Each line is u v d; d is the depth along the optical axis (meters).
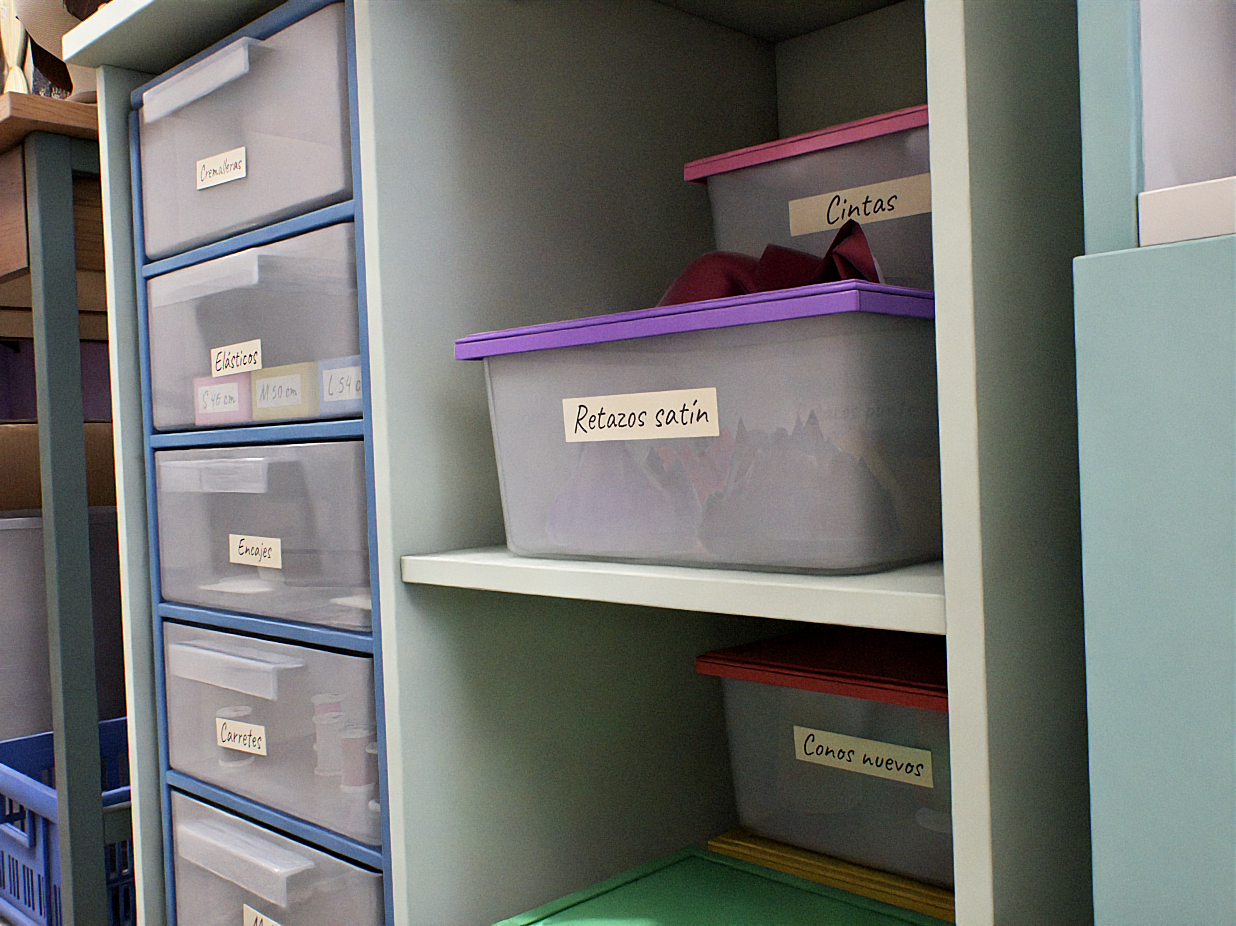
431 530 0.721
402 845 0.706
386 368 0.699
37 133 1.014
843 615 0.481
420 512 0.716
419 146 0.719
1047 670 0.471
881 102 0.913
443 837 0.725
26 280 1.144
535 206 0.787
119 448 0.976
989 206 0.440
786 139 0.753
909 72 0.895
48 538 1.031
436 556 0.692
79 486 1.035
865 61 0.922
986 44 0.440
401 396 0.707
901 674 0.744
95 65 0.972
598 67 0.832
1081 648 0.495
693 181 0.815
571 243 0.810
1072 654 0.488
